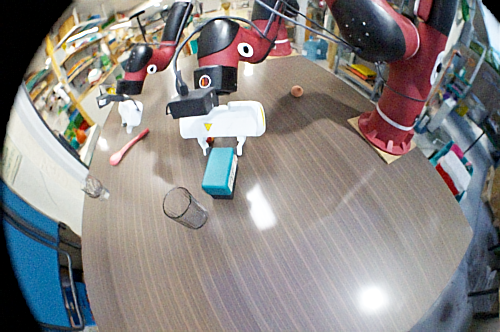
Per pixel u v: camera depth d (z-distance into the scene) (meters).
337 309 0.277
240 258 0.334
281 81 0.652
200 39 0.228
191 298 0.287
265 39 0.311
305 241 0.349
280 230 0.362
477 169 1.418
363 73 1.844
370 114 0.509
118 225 0.358
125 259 0.314
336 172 0.428
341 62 2.479
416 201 0.383
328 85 0.641
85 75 0.950
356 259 0.325
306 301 0.290
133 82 0.348
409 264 0.306
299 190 0.406
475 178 1.340
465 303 0.663
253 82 0.653
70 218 0.452
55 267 0.233
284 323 0.268
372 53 0.201
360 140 0.483
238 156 0.457
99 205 0.387
